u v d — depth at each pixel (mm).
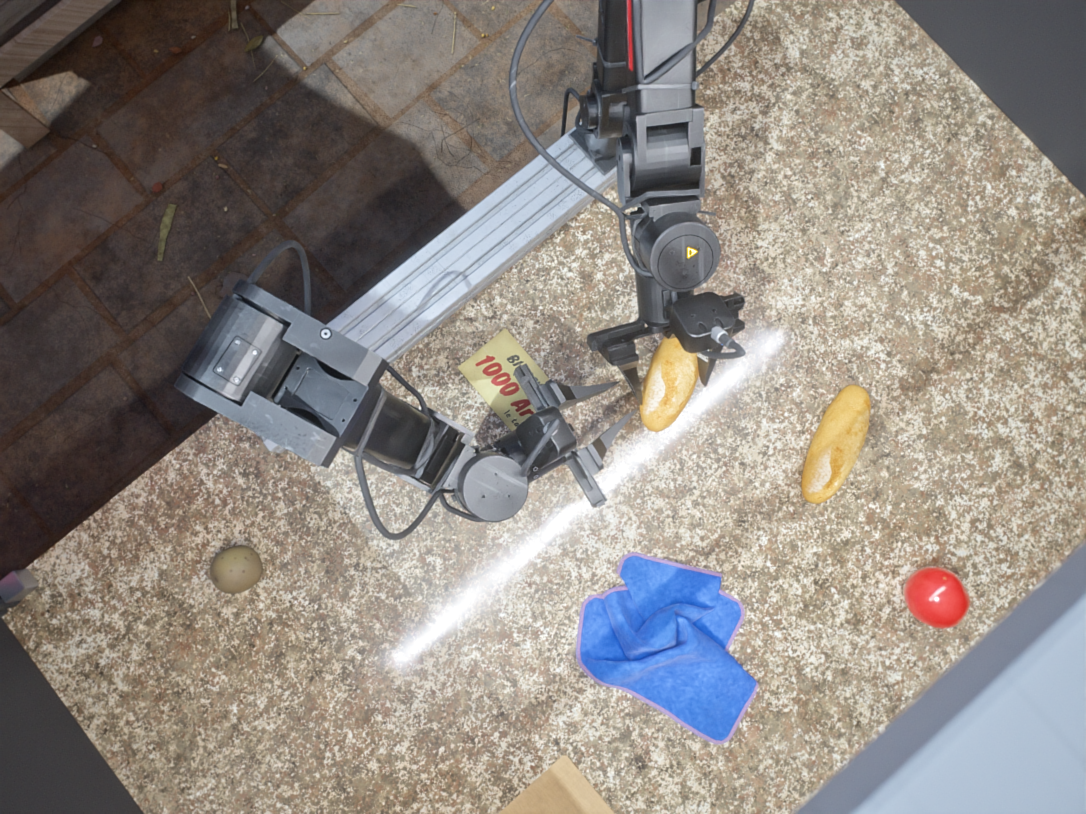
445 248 886
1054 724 126
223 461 888
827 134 940
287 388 497
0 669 806
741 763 844
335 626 863
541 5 529
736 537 876
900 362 903
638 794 840
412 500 882
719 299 642
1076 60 820
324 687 855
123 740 847
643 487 884
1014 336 907
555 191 888
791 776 842
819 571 871
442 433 672
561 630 863
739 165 934
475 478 642
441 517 879
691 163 645
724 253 920
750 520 879
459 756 845
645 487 884
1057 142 909
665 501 882
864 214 926
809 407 896
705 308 637
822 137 939
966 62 937
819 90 947
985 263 919
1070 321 909
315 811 838
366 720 850
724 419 894
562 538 876
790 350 905
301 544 875
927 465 887
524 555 874
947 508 881
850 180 932
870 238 923
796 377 900
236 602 867
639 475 885
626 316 910
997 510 880
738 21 959
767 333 907
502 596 868
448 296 872
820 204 928
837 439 846
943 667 858
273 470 886
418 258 877
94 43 1752
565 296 913
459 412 895
